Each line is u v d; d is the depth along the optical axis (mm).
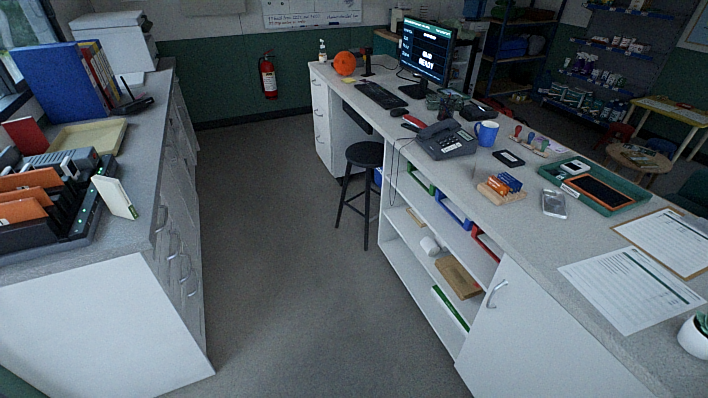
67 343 1046
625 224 998
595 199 1076
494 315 1078
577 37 3664
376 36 3654
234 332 1665
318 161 3050
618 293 794
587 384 789
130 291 1028
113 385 1256
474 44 3614
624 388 699
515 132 1440
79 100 1568
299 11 3257
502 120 1637
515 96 4314
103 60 1748
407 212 1841
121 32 2092
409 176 1695
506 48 4031
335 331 1677
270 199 2573
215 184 2733
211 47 3142
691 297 784
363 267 2023
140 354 1215
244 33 3187
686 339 666
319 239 2218
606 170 1209
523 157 1336
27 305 910
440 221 1411
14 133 1255
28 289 883
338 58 2109
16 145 1276
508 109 2768
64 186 984
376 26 3676
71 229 903
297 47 3467
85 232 909
